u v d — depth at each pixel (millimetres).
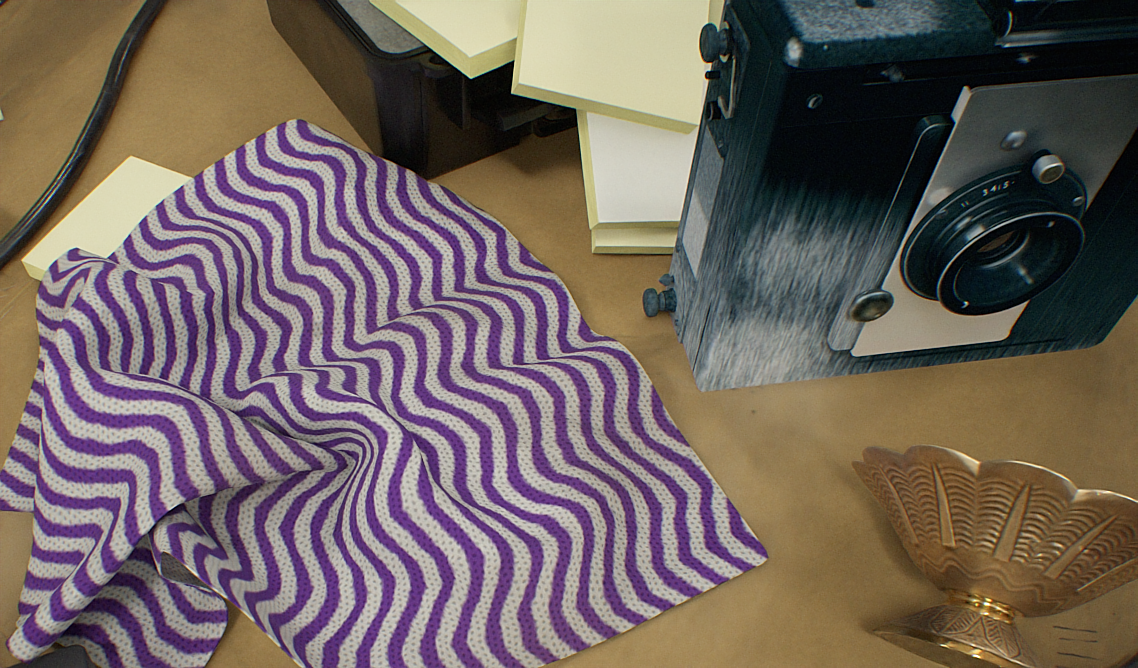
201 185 436
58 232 431
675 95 388
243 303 409
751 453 368
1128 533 257
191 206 430
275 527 353
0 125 493
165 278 406
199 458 319
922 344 368
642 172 393
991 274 328
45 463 335
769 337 361
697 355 377
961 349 381
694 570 339
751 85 290
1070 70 274
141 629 333
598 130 390
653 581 337
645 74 386
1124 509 251
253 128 483
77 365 338
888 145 291
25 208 457
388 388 373
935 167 295
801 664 321
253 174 435
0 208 458
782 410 378
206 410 331
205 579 301
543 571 326
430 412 363
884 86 272
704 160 340
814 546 345
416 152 440
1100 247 340
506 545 327
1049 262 317
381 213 423
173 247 412
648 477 358
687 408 380
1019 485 260
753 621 330
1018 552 270
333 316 404
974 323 361
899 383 384
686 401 382
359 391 359
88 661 310
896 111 280
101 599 340
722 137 318
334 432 358
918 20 265
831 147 289
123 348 362
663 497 355
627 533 345
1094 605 329
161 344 376
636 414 369
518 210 445
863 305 338
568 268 424
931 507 284
